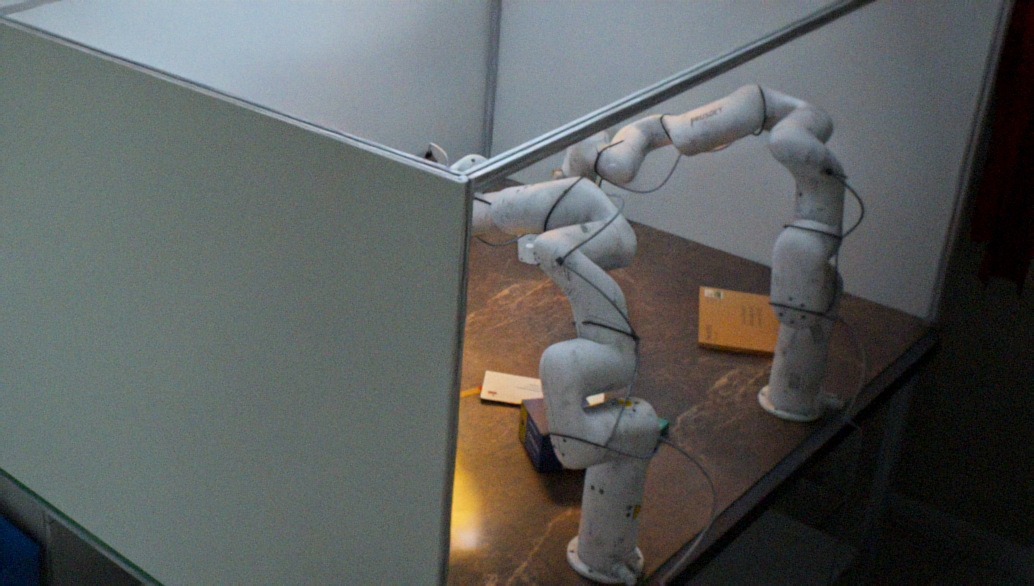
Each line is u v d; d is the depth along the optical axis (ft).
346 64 10.743
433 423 5.500
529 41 11.784
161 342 6.747
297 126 5.539
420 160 5.191
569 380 6.994
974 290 11.284
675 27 10.728
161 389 6.880
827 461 12.803
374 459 5.839
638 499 7.289
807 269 8.204
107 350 7.139
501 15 11.914
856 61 9.769
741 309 10.081
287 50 10.209
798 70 10.104
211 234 6.179
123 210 6.630
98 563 10.966
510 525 7.896
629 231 7.364
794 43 10.062
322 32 10.425
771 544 11.014
